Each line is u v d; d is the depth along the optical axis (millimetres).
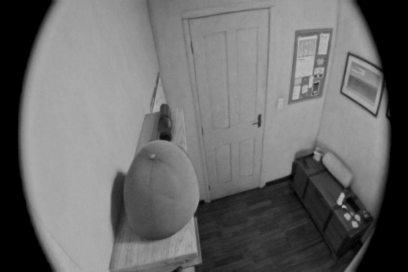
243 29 1559
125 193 361
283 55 1720
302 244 1864
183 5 1380
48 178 207
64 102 265
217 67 1673
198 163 2166
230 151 2178
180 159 380
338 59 1735
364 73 1422
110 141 422
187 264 986
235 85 1785
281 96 1936
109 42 492
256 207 2340
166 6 1361
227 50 1613
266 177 2509
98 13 430
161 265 329
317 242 1840
